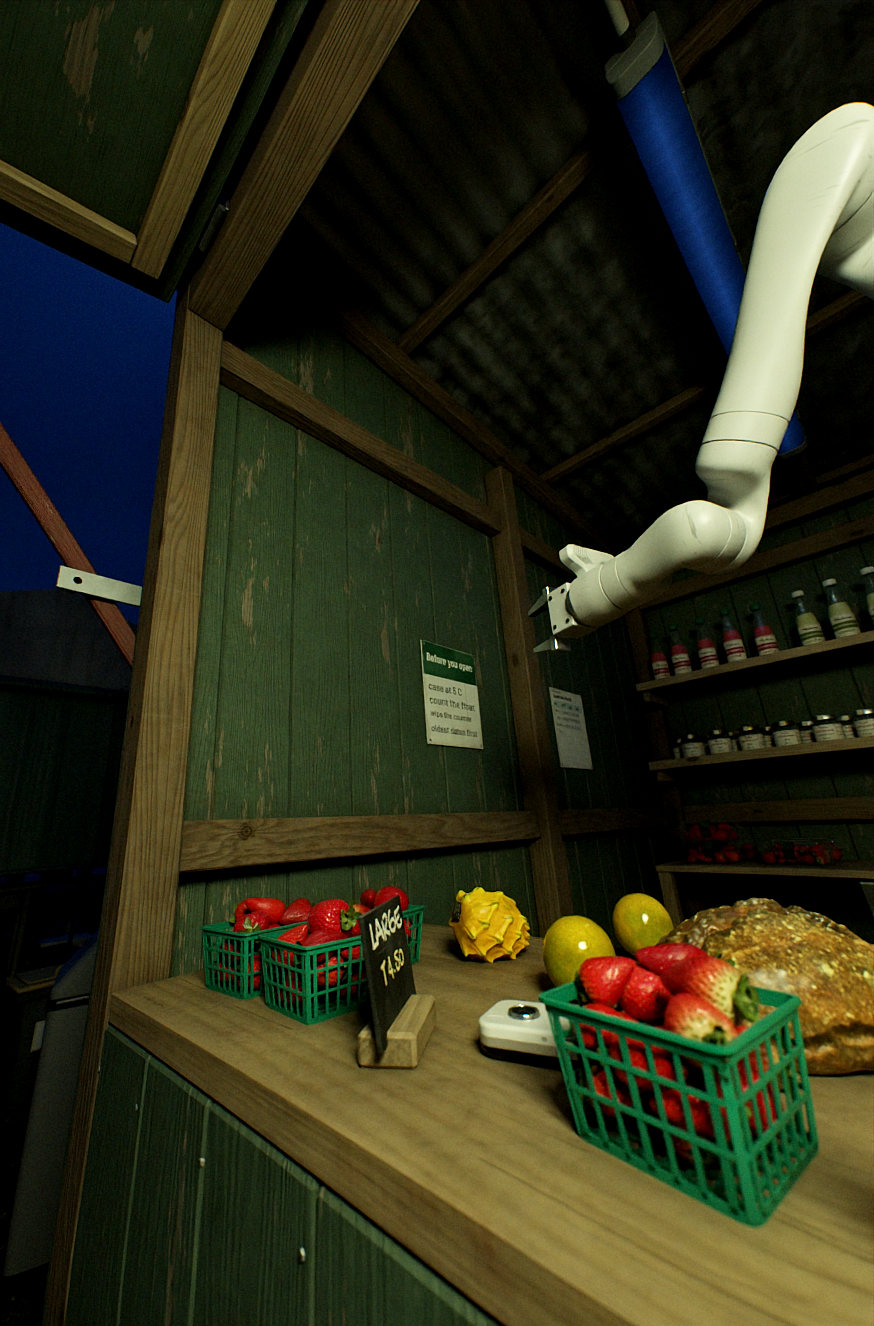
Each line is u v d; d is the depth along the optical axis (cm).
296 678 97.8
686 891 195.6
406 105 104.1
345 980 50.5
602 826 157.9
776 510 197.1
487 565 159.3
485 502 168.9
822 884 174.0
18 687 284.9
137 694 73.1
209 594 89.4
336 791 97.5
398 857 104.0
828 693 181.6
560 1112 30.0
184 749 72.5
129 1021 54.2
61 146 71.6
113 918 63.2
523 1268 21.1
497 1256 21.9
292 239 125.9
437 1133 28.6
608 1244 21.1
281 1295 30.5
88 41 62.9
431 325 140.1
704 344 150.2
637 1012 30.8
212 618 88.6
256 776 86.9
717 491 55.8
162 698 72.2
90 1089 57.8
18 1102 207.9
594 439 182.5
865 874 135.2
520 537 164.6
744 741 176.4
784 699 190.1
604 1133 26.6
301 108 69.6
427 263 129.4
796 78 101.6
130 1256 44.1
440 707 124.6
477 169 113.8
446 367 156.1
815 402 167.8
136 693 73.6
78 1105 59.4
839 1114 29.4
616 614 65.4
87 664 317.1
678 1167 25.3
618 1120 26.1
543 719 144.8
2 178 72.1
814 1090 31.8
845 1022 32.8
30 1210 143.1
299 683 98.0
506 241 121.5
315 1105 32.1
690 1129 23.5
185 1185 40.0
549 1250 21.0
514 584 154.8
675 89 89.3
